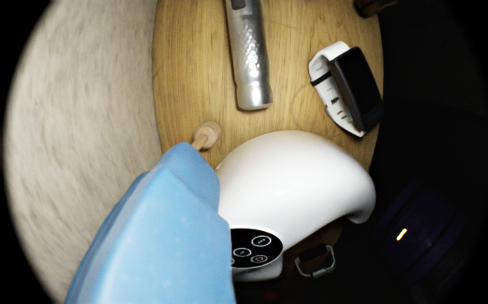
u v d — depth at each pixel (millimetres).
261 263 80
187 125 136
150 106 121
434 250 97
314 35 106
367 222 1023
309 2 91
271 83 125
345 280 630
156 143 135
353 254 818
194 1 89
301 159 78
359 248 852
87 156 50
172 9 89
